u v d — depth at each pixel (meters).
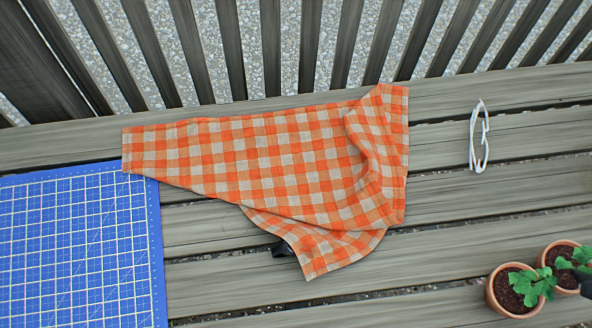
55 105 0.995
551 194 0.880
